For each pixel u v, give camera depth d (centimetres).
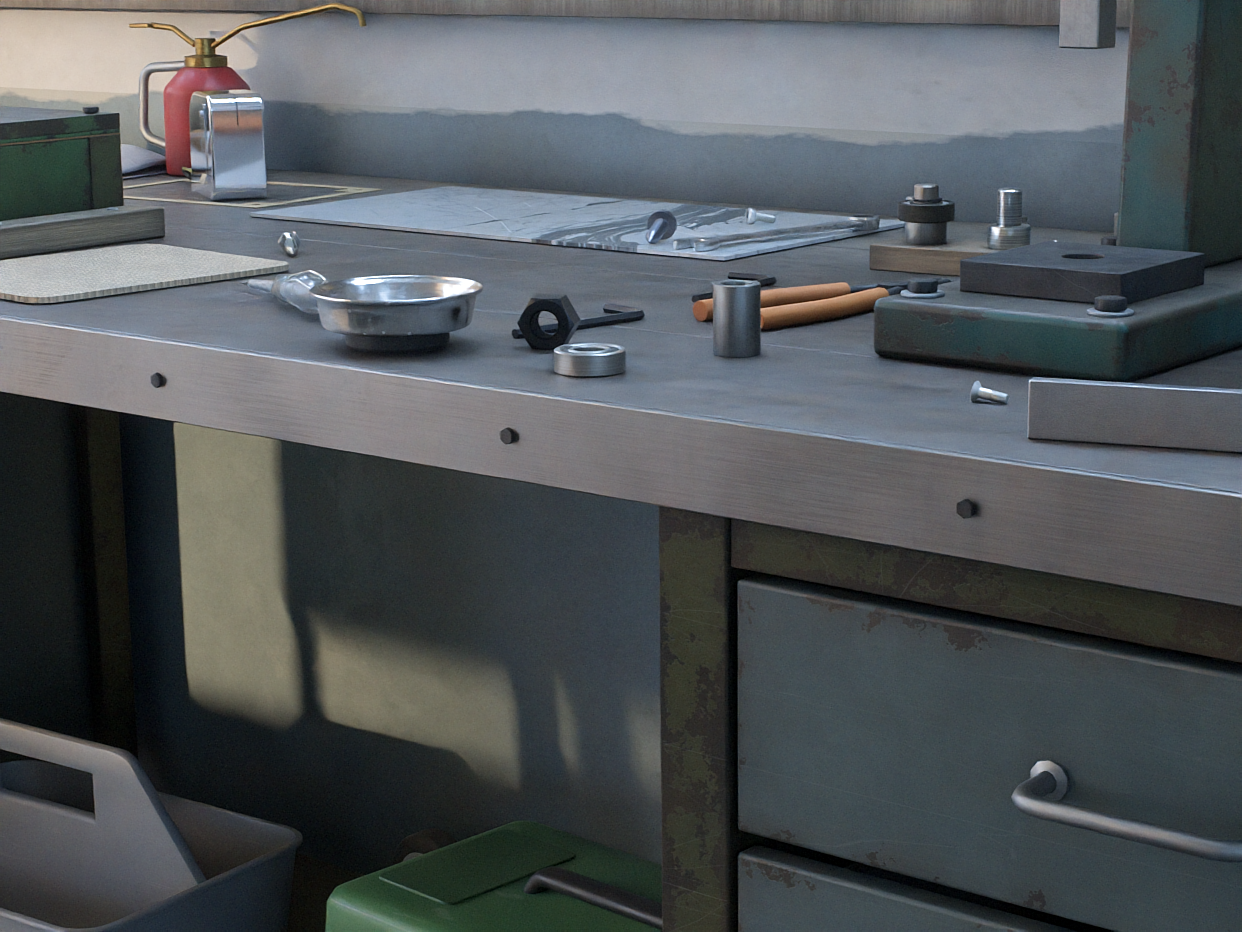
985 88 176.5
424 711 224.0
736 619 112.6
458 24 207.2
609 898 169.4
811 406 111.7
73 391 137.6
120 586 240.8
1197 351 120.9
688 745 114.8
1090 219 173.0
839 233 169.3
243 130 196.4
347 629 228.7
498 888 176.1
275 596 234.3
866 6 177.8
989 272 123.7
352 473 224.7
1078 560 98.7
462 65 207.7
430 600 221.1
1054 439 103.7
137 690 250.1
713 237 163.6
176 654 245.1
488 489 214.2
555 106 202.1
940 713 105.7
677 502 111.4
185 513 240.5
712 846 114.9
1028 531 100.0
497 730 218.6
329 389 124.5
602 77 198.4
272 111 223.2
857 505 105.1
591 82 199.2
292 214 184.7
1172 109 129.2
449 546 218.4
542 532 211.1
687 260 159.6
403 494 221.0
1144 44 129.9
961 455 101.5
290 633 233.8
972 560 103.4
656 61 194.7
